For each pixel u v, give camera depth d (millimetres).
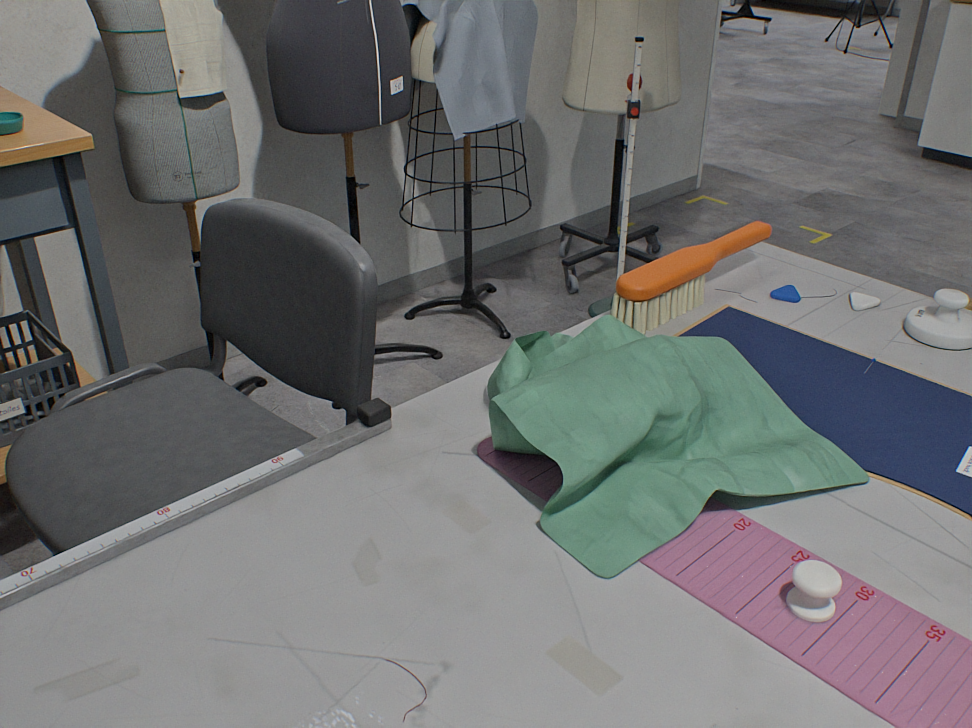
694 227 3756
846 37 7516
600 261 3445
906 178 4321
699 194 4112
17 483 1519
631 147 2765
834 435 800
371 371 1516
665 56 2874
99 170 2309
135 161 2022
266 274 1644
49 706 550
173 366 2661
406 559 664
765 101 5618
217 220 1685
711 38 3835
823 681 569
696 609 622
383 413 795
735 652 589
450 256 3271
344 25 2116
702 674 573
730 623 611
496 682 567
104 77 2233
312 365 1600
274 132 2605
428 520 703
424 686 564
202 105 2017
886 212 3917
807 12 8646
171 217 2489
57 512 1452
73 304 2394
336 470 759
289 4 2100
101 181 2323
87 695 557
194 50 1951
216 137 2062
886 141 4863
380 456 776
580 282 3279
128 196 2385
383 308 3090
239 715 545
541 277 3316
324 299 1529
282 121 2246
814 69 6431
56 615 615
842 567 659
